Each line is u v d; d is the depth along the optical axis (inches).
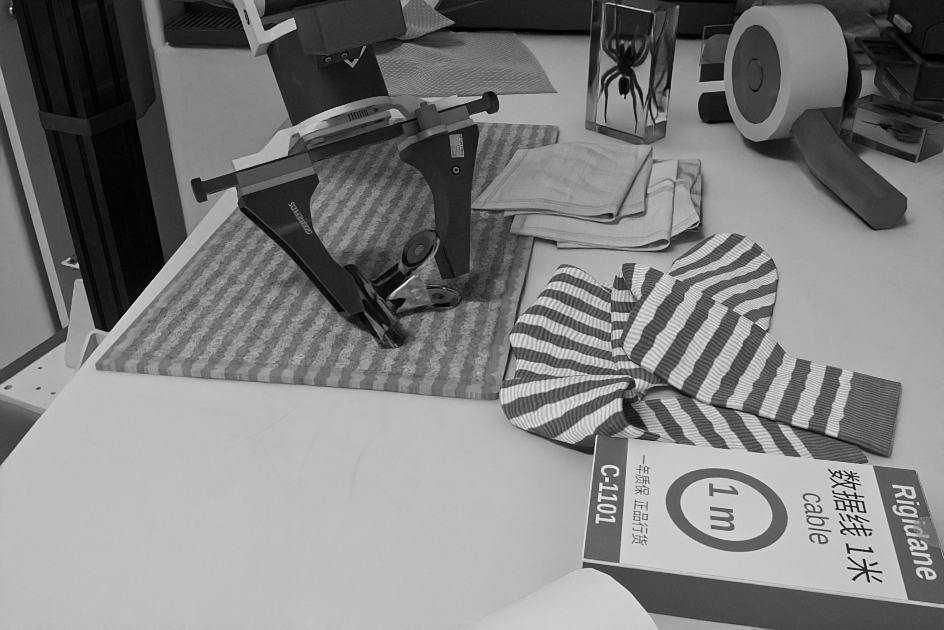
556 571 14.53
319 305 21.11
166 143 79.31
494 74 35.47
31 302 64.07
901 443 17.13
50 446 17.17
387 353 19.44
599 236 23.95
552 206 24.66
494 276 22.22
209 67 62.97
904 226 24.87
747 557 13.48
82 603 13.99
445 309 20.94
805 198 26.41
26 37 32.29
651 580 13.43
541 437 17.35
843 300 21.56
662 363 18.29
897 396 18.15
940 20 29.32
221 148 66.10
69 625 13.64
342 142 19.84
